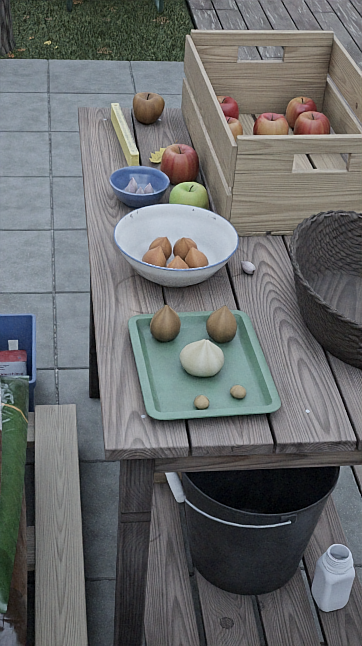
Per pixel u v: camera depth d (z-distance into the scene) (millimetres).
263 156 1686
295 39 2082
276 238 1777
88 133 2062
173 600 1794
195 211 1709
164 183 1841
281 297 1631
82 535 2187
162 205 1708
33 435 2259
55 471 2145
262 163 1694
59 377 2611
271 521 1648
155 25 4789
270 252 1739
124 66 4291
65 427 2257
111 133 2068
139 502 1448
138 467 1405
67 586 1904
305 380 1463
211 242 1697
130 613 1599
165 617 1763
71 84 4104
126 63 4318
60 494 2093
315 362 1499
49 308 2852
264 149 1678
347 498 2329
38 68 4214
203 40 2053
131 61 4340
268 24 4815
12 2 4901
